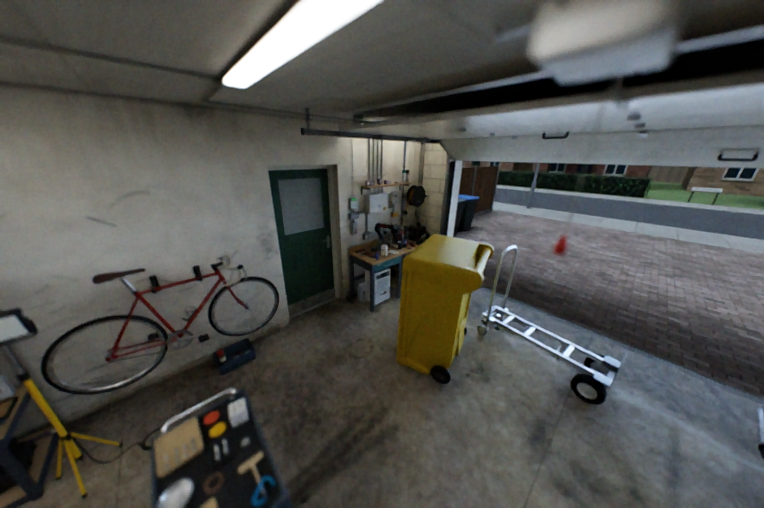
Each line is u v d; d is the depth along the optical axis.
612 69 0.604
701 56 0.962
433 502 1.606
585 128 1.866
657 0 0.408
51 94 1.569
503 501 1.615
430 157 4.088
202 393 2.317
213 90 1.570
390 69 1.149
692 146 1.921
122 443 1.904
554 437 1.987
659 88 0.873
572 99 1.052
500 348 2.904
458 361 2.713
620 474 1.760
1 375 1.700
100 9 0.692
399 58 1.017
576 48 0.494
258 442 1.215
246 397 1.417
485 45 0.889
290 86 1.457
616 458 1.853
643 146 2.106
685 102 0.968
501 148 2.953
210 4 0.663
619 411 2.198
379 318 3.412
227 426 1.284
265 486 1.054
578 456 1.863
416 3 0.648
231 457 1.148
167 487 1.048
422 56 0.994
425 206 4.400
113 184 1.856
